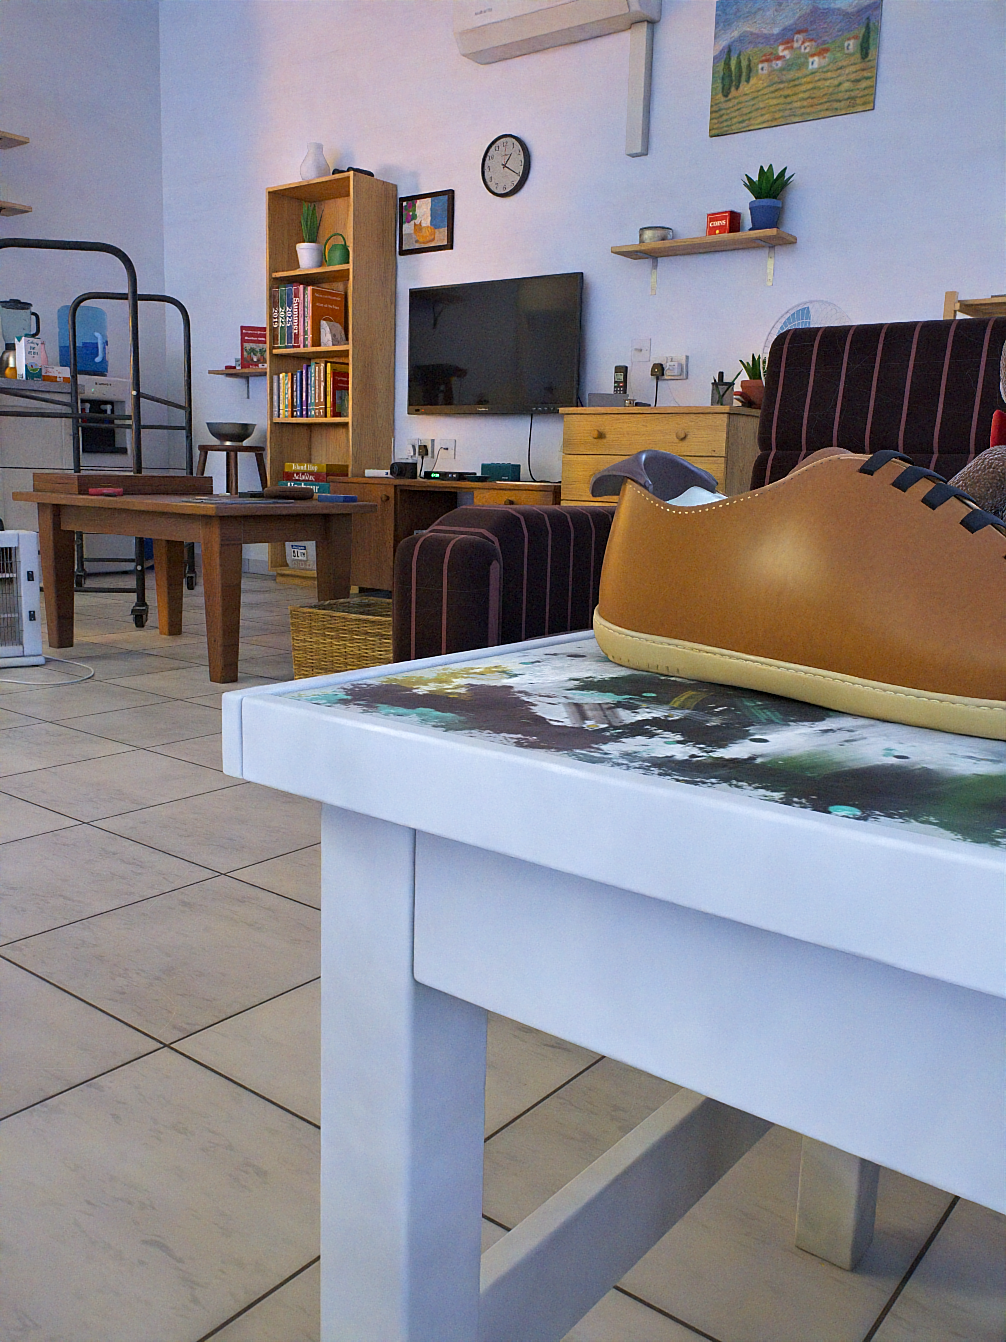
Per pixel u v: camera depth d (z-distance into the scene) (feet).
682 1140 2.263
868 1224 2.824
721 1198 3.039
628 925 1.090
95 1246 2.786
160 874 5.288
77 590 12.814
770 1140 3.310
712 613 1.455
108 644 11.724
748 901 0.919
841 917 0.871
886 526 1.317
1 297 17.852
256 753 1.280
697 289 13.851
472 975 1.223
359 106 16.839
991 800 0.975
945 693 1.224
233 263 18.943
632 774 1.001
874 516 1.329
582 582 5.170
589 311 14.825
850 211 12.611
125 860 5.459
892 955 0.849
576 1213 1.970
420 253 16.434
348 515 10.701
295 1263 2.747
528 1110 3.429
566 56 14.589
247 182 18.506
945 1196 3.074
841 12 12.357
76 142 18.496
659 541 1.518
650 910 1.072
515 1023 3.964
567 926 1.136
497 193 15.356
